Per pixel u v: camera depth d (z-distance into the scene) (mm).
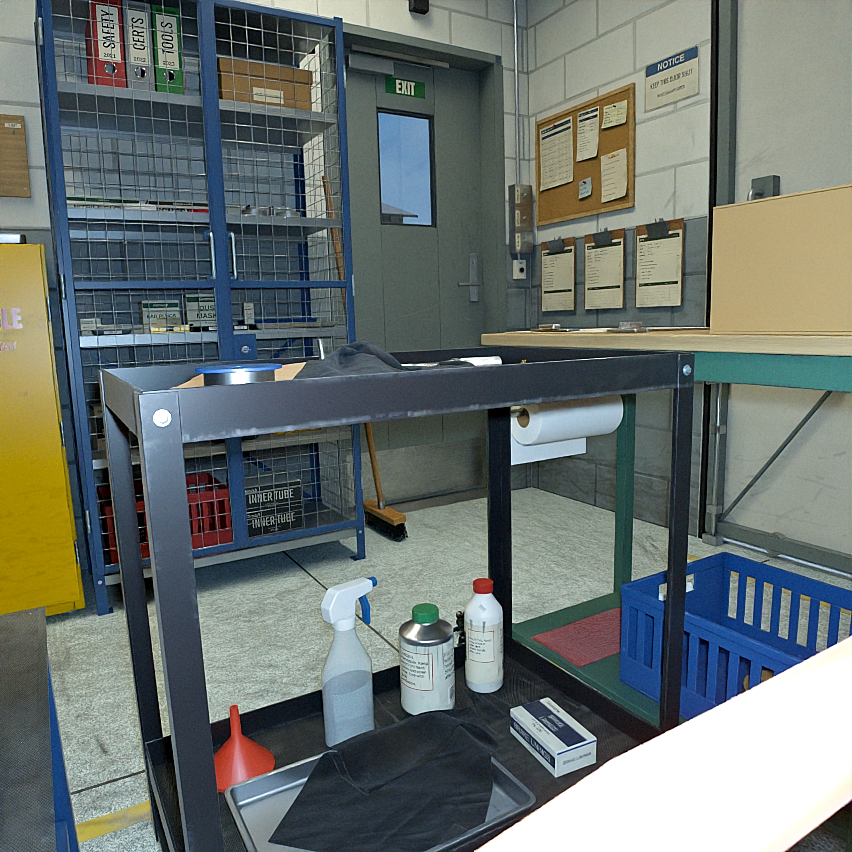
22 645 837
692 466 2515
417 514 2960
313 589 2146
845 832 781
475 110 3077
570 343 1076
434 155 3004
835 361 724
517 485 3331
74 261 2223
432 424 3168
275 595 2105
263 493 2319
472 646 1111
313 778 906
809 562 2229
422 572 2268
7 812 536
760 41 2139
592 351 972
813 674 173
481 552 2448
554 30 2887
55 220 1791
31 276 1779
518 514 2913
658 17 2414
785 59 2076
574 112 2823
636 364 779
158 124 2177
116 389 686
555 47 2894
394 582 2187
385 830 808
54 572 1898
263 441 2175
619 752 949
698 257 2392
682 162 2404
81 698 1522
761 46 2139
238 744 917
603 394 757
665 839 126
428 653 1019
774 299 804
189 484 2420
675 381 818
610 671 1183
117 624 1915
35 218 2147
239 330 2091
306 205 2610
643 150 2549
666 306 2540
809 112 2033
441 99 2980
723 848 129
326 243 2672
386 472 3071
